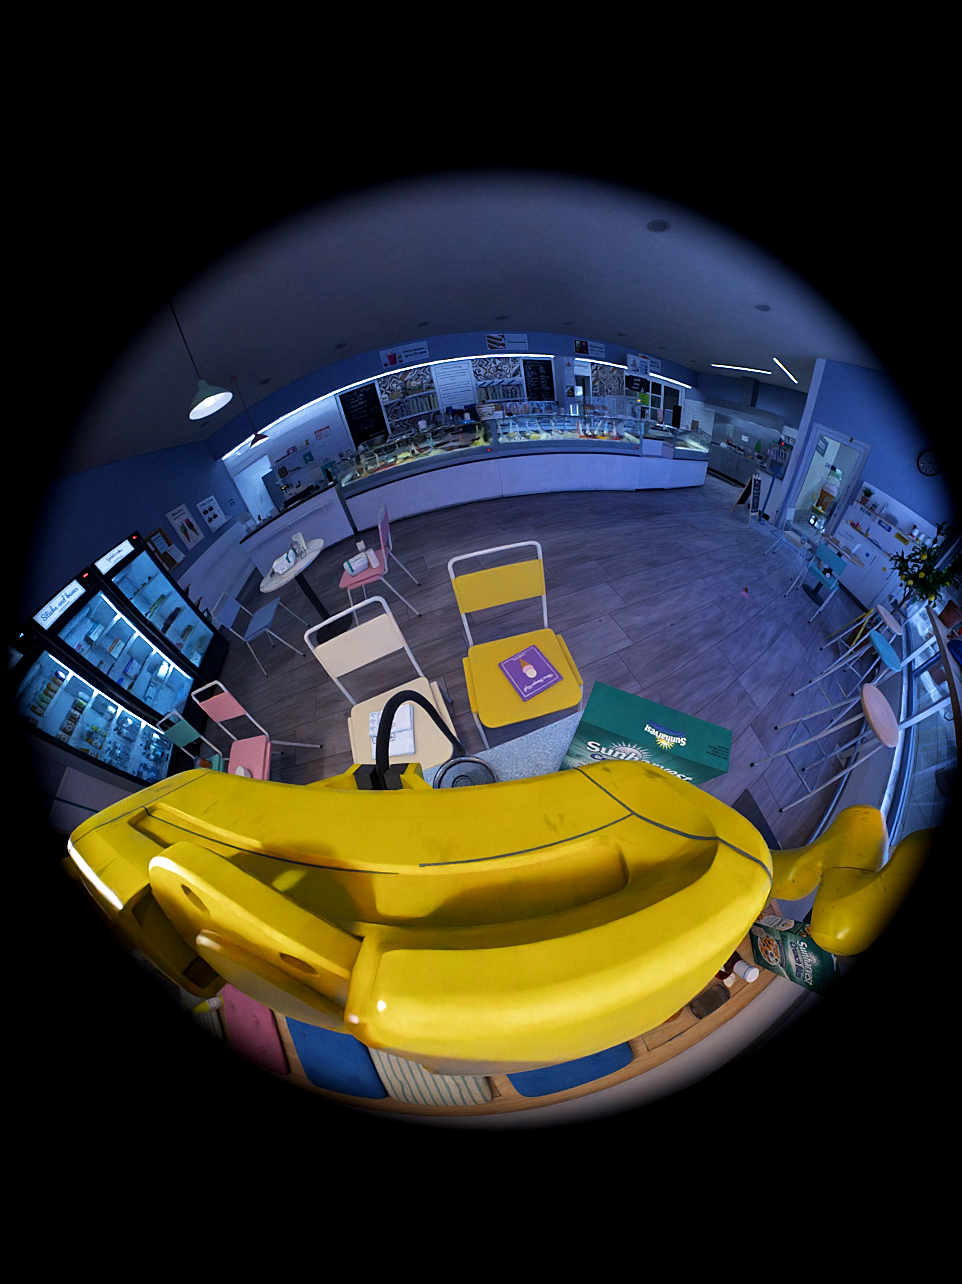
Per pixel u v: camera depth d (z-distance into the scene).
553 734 0.560
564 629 1.708
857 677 0.830
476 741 1.328
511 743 0.562
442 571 2.315
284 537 2.789
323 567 2.935
